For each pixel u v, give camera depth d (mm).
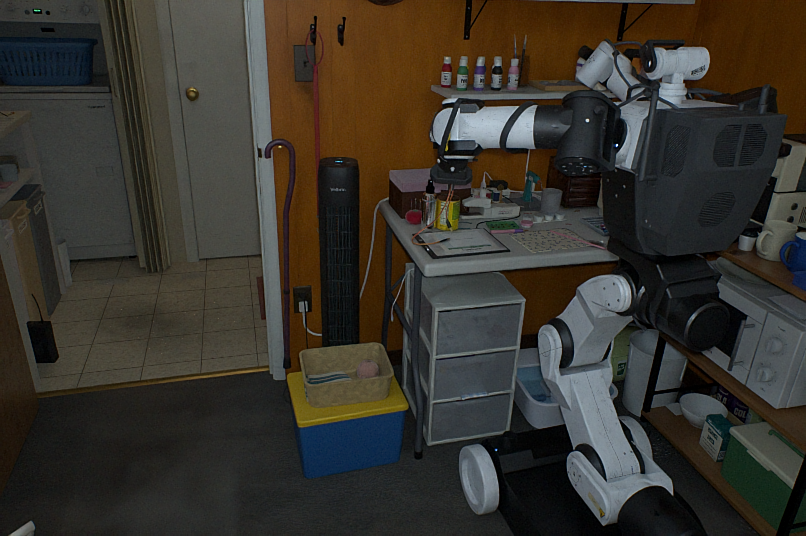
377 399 1983
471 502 1892
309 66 2049
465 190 2132
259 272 3429
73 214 3348
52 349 2542
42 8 2956
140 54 2983
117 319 2910
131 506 1883
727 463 1874
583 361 1726
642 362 2265
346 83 2108
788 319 1630
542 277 2647
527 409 2243
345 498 1934
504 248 1878
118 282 3264
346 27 2035
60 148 3201
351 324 2214
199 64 3136
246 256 3625
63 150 3209
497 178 2401
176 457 2080
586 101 1230
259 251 3620
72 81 3128
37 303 2476
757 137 1178
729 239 1303
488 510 1818
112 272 3373
